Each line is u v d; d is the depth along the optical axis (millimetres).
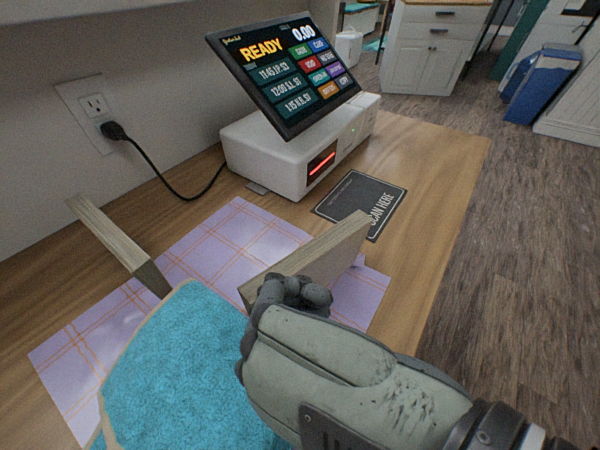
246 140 434
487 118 2355
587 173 1756
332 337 99
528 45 2469
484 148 588
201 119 549
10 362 281
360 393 88
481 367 932
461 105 2562
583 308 1086
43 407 253
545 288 1152
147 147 479
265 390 110
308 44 433
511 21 4634
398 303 327
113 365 252
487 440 68
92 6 277
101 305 325
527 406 851
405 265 367
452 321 1050
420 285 344
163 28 412
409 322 310
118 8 295
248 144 431
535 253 1287
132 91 416
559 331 1020
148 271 254
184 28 438
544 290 1145
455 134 635
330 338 99
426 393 82
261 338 113
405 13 2276
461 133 638
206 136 581
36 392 261
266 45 380
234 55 342
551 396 870
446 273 1208
